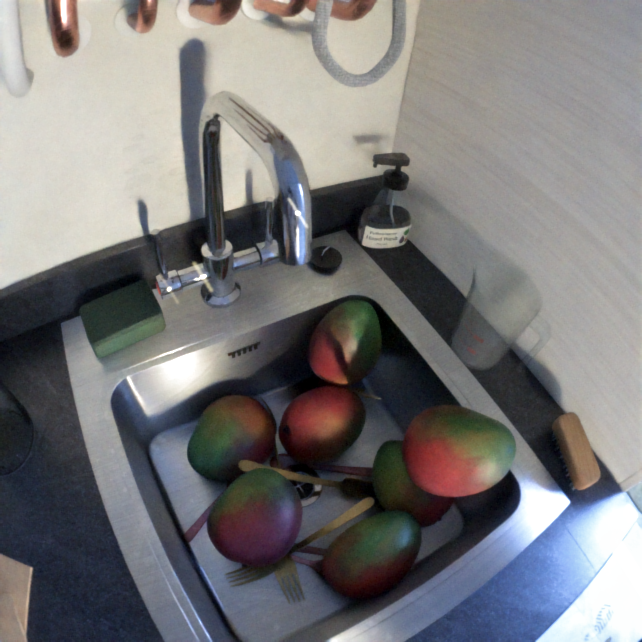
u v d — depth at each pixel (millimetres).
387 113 543
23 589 252
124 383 438
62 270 440
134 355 454
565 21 269
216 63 379
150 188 451
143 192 450
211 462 457
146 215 474
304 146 521
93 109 344
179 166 451
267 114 459
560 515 357
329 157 555
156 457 519
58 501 329
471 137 456
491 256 500
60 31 196
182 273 468
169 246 502
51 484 339
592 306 379
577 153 334
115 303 461
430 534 477
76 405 402
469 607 296
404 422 567
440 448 372
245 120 260
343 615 373
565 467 396
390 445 480
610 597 920
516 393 463
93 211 428
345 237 621
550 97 333
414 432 398
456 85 439
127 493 349
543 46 308
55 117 325
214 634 290
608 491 371
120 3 275
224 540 392
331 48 427
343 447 495
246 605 401
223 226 445
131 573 296
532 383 474
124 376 435
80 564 291
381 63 311
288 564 431
